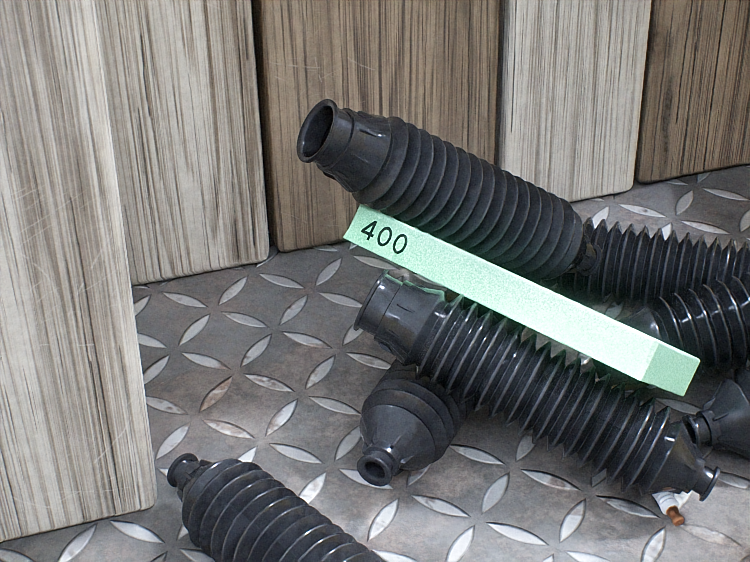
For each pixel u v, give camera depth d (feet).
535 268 2.613
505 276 2.373
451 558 2.336
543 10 2.813
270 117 2.795
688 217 3.067
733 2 2.951
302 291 2.889
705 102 3.074
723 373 2.676
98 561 2.344
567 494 2.443
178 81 2.671
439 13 2.770
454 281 2.418
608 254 2.742
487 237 2.562
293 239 2.963
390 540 2.369
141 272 2.884
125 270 2.067
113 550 2.361
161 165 2.760
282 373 2.697
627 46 2.918
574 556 2.335
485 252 2.603
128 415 2.255
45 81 1.817
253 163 2.815
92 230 1.995
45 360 2.128
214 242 2.892
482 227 2.539
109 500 2.373
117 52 2.604
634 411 2.318
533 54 2.863
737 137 3.154
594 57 2.910
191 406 2.630
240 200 2.854
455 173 2.476
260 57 2.747
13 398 2.160
